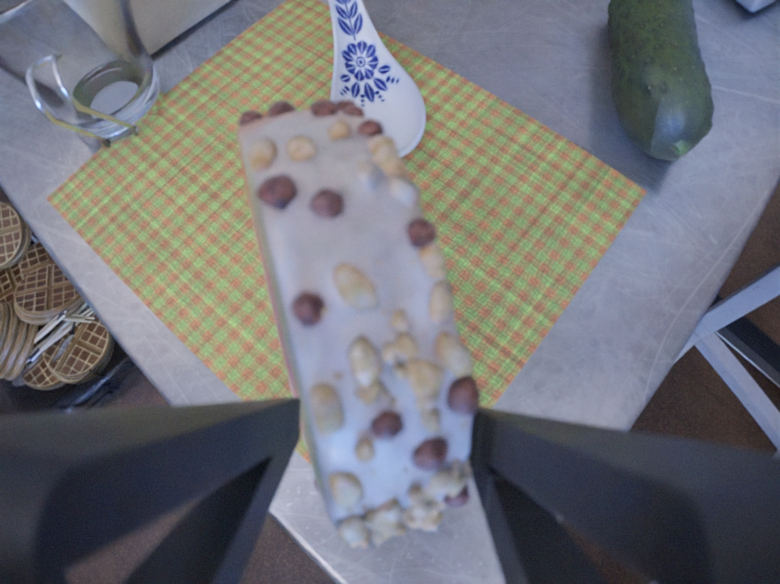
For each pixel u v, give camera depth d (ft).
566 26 0.897
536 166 0.769
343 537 0.313
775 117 0.808
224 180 0.781
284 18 0.920
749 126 0.800
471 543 0.582
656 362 0.653
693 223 0.730
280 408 0.314
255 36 0.904
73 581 3.155
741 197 0.745
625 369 0.652
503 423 0.274
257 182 0.280
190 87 0.862
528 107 0.821
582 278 0.696
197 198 0.771
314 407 0.242
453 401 0.260
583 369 0.655
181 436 0.187
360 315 0.255
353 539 0.290
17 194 0.803
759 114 0.811
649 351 0.659
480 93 0.828
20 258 3.805
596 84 0.839
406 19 0.913
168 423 0.203
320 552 0.585
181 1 0.955
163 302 0.707
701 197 0.747
